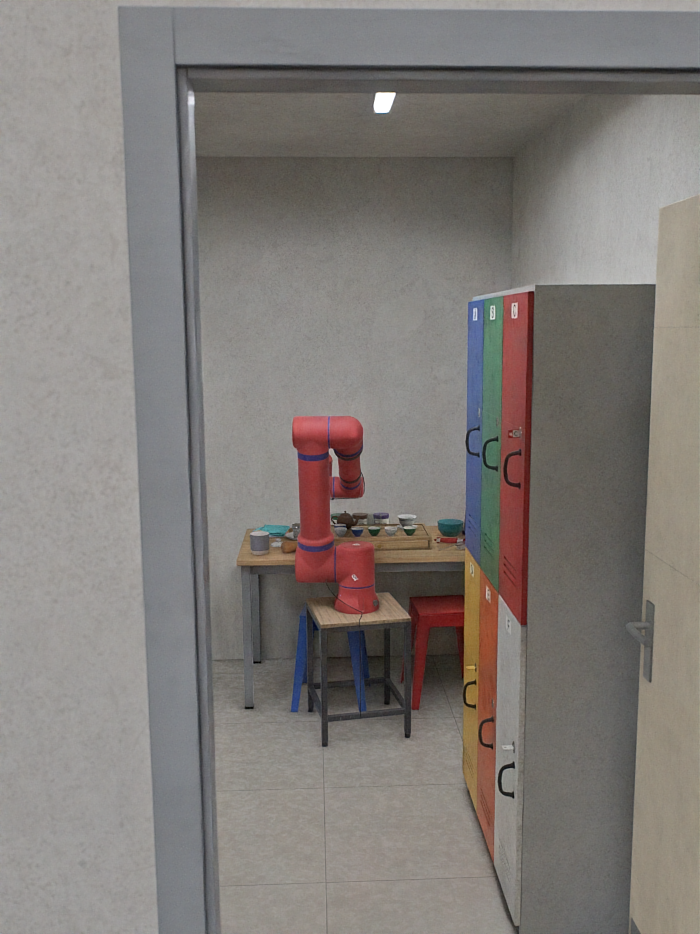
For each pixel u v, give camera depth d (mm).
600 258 3166
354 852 3036
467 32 979
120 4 967
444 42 980
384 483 4720
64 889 1117
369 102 3397
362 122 3725
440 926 2657
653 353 2178
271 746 3813
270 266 4526
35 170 988
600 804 2494
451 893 2812
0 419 1027
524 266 4305
